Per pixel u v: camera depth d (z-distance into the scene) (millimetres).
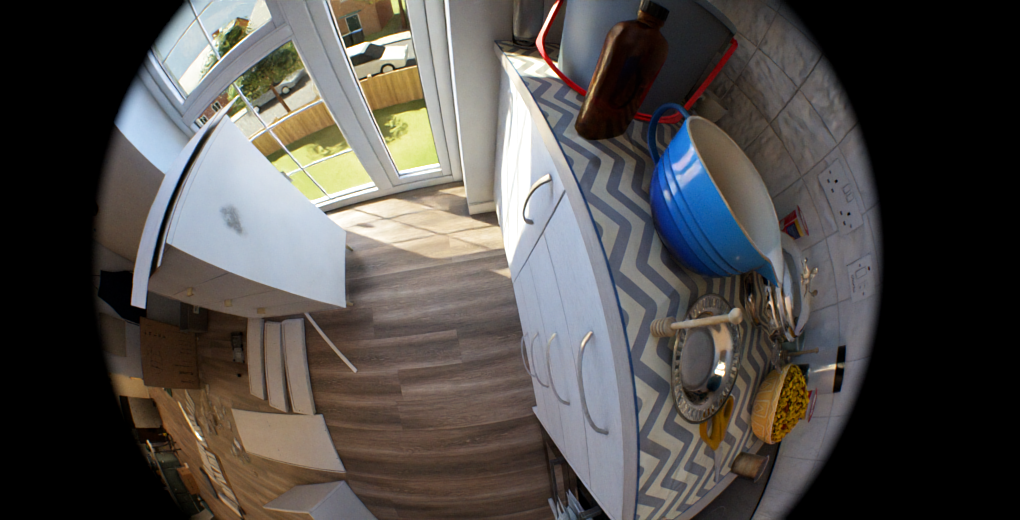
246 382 851
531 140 418
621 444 212
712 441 127
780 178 195
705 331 185
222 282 364
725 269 138
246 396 813
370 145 910
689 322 144
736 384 160
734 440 125
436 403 942
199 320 841
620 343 203
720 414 141
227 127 269
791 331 97
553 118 285
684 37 119
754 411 122
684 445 143
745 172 148
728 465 108
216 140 241
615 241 224
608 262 217
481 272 1151
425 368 996
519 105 430
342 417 878
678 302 202
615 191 246
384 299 1098
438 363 1006
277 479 604
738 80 200
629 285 209
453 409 934
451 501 740
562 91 314
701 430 142
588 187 246
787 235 127
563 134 274
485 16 333
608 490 218
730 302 200
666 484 124
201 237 235
